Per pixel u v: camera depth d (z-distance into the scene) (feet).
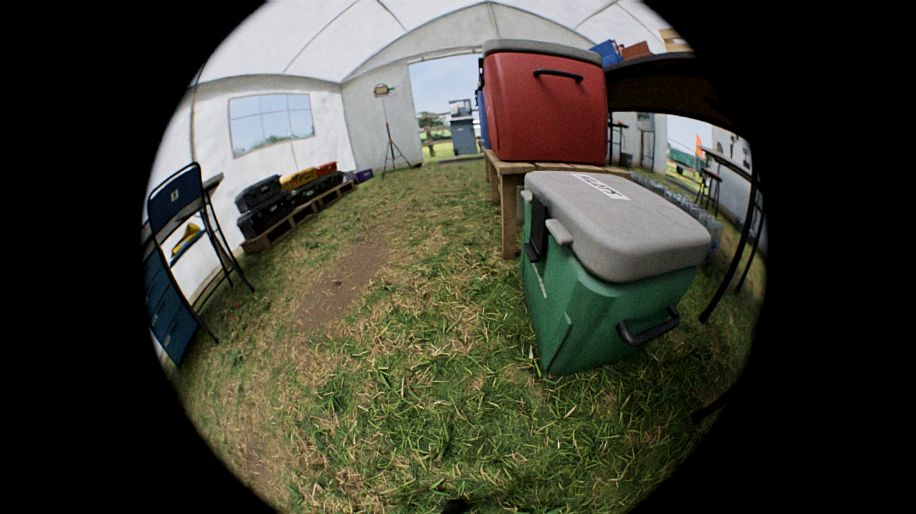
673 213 0.491
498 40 0.872
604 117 1.093
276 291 2.023
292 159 5.835
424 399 0.947
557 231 0.647
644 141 6.991
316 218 4.890
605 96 0.969
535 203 0.872
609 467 0.296
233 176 3.089
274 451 0.368
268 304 1.787
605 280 0.480
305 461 0.427
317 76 5.570
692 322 0.717
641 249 0.377
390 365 1.164
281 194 4.047
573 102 1.097
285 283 2.171
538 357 1.078
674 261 0.375
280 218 4.108
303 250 3.050
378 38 5.296
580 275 0.578
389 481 0.470
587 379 0.801
